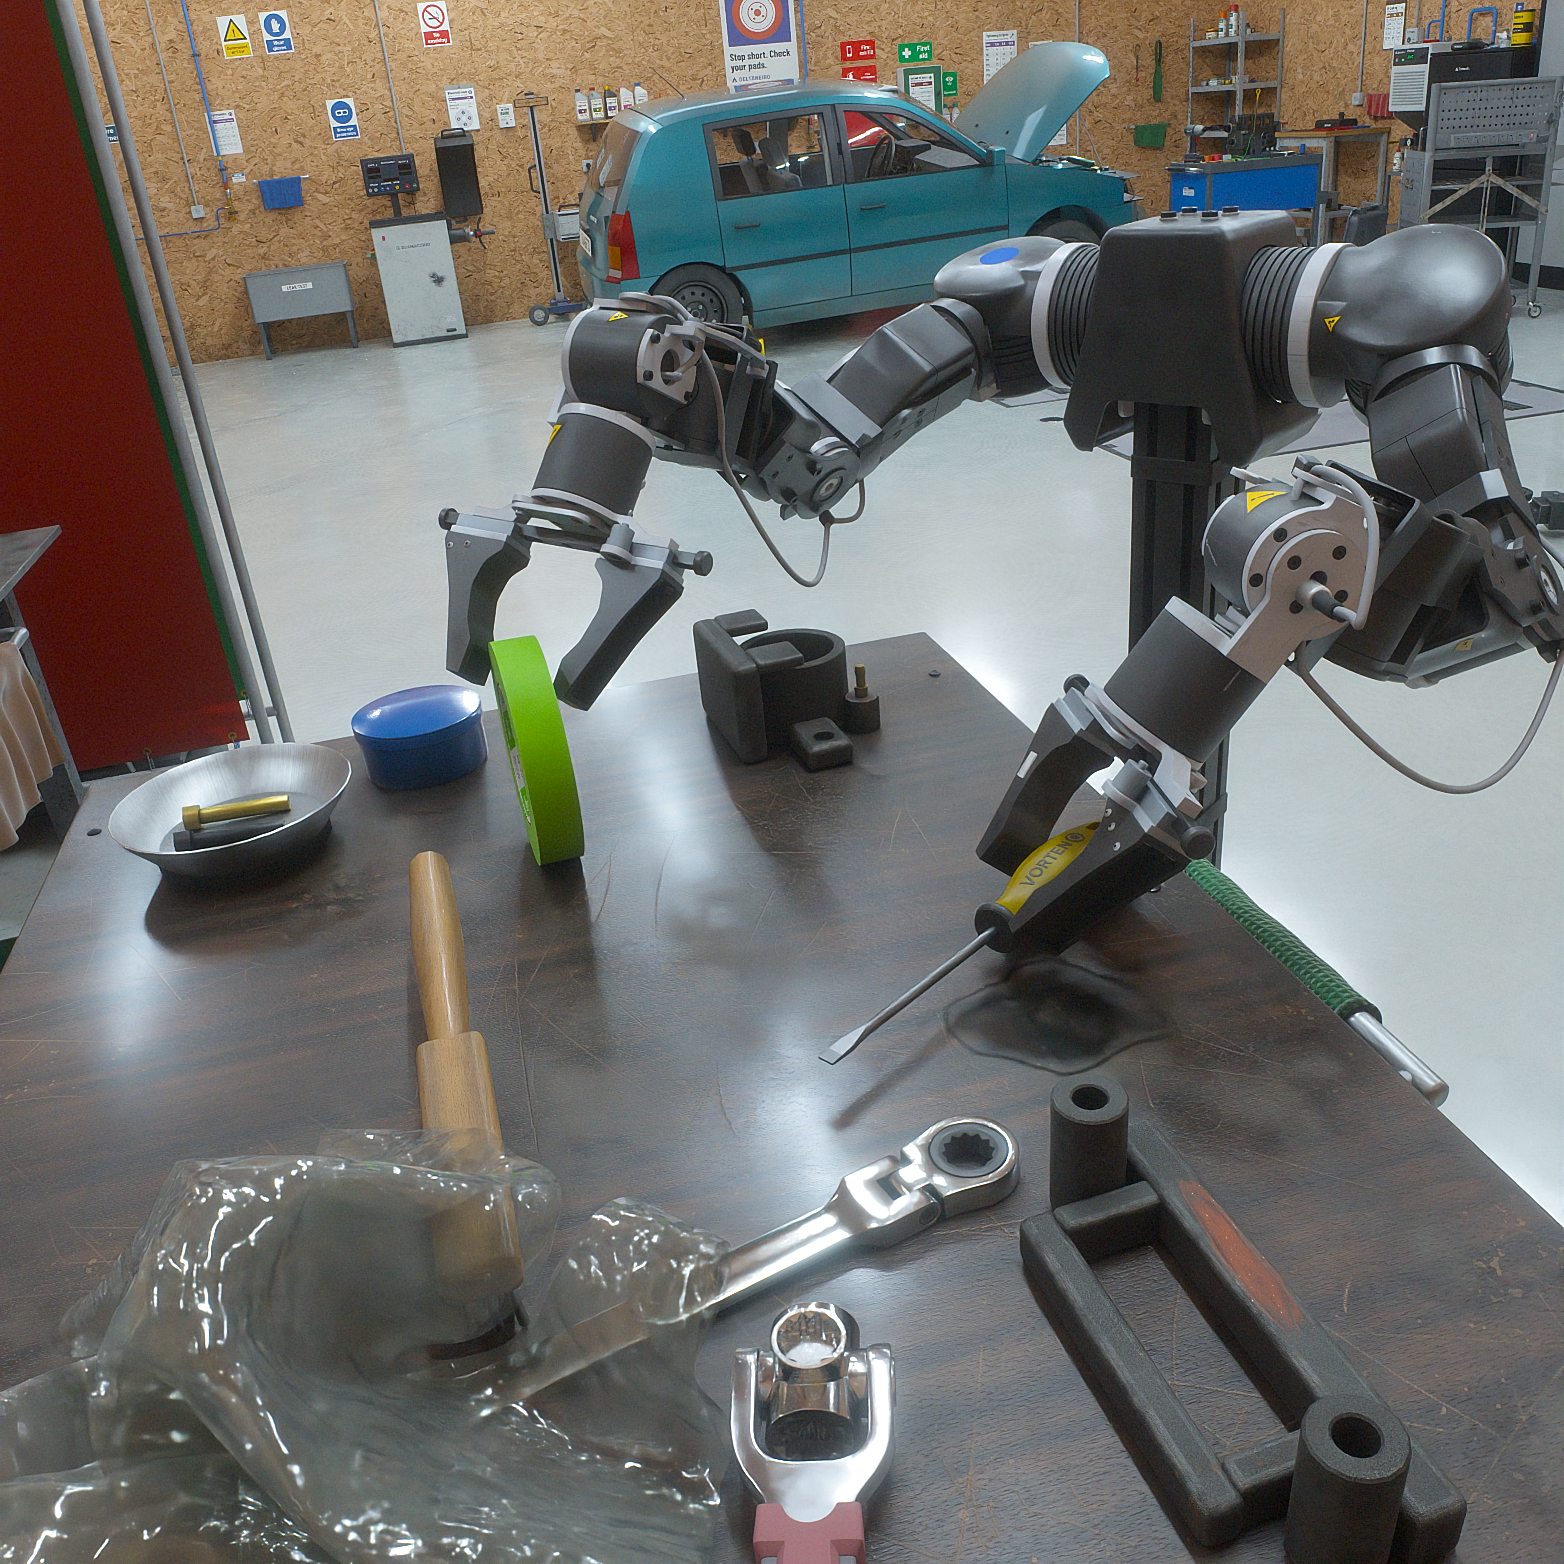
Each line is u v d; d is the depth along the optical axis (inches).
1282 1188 18.86
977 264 38.85
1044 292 36.95
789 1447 15.33
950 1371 16.65
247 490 239.64
